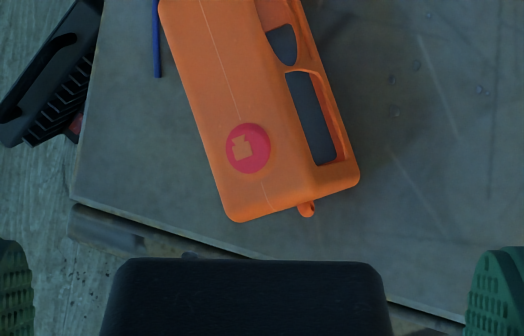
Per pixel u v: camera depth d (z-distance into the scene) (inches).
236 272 4.63
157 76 14.33
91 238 15.11
